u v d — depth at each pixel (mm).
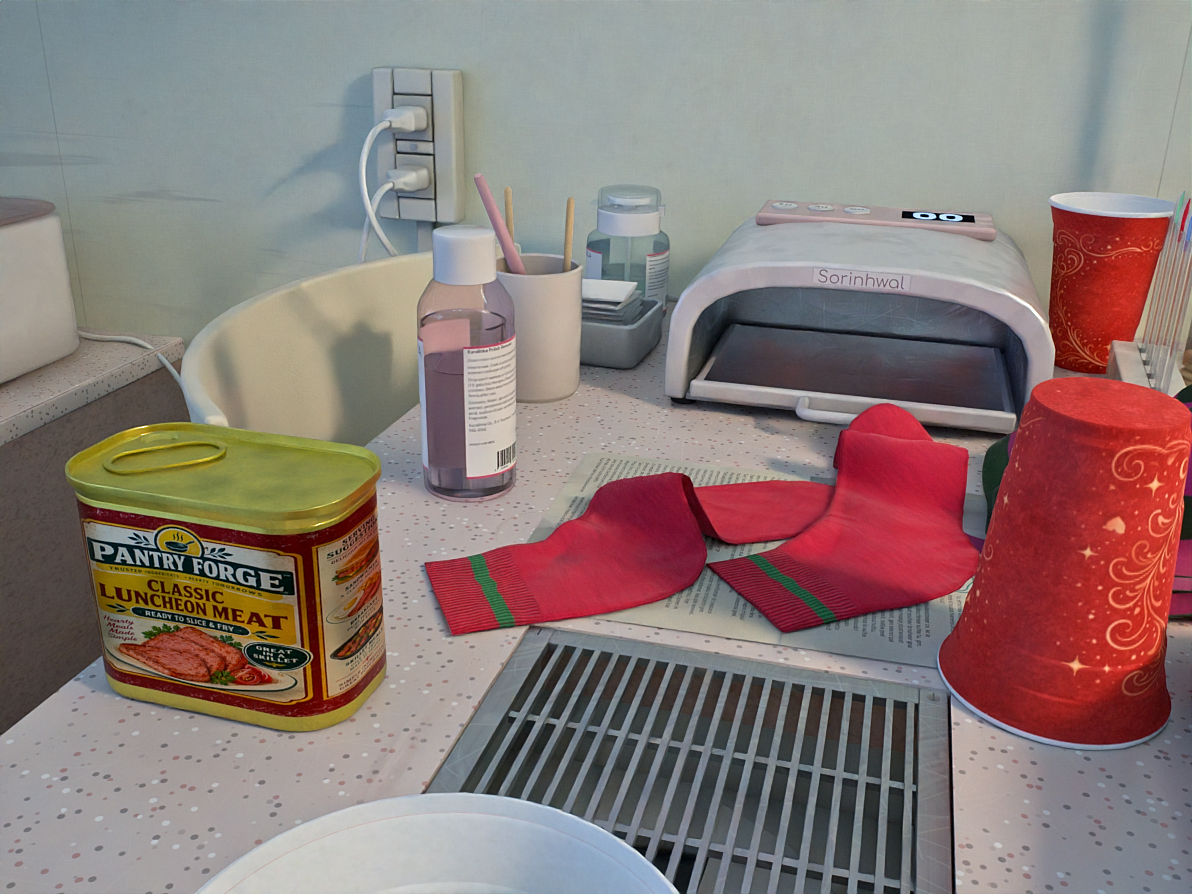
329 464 386
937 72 813
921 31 807
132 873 317
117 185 1027
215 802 345
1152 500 356
